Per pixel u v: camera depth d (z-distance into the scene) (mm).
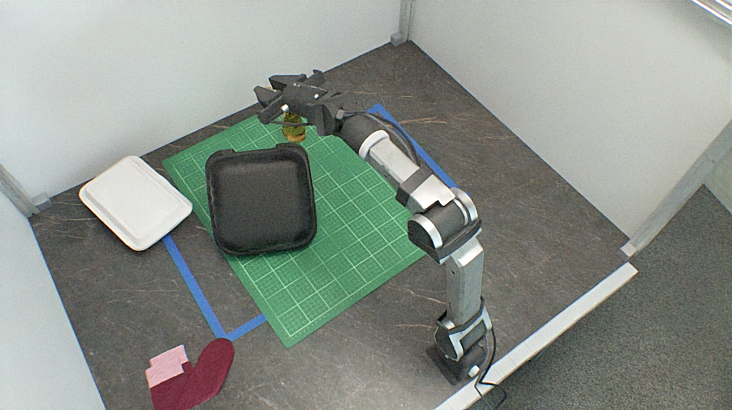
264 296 1170
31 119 1136
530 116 1361
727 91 911
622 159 1175
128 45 1147
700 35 904
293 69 1488
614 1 1009
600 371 1890
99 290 1175
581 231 1280
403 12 1572
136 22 1122
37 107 1125
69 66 1103
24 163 1199
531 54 1254
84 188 1266
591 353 1925
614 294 2055
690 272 2113
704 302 2043
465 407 1074
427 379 1080
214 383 1058
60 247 1232
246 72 1395
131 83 1217
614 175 1217
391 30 1615
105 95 1199
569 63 1171
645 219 1202
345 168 1369
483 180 1359
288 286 1184
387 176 849
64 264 1208
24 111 1114
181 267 1209
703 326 1990
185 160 1374
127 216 1206
